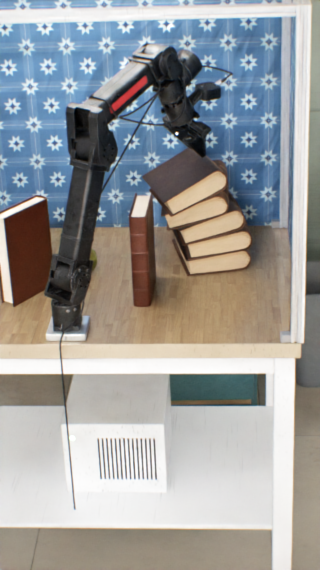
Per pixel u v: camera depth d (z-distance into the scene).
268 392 2.874
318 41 3.260
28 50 2.556
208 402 3.199
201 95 2.344
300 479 2.981
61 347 2.215
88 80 2.580
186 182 2.403
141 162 2.663
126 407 2.555
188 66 2.304
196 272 2.480
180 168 2.485
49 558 2.728
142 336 2.228
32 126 2.639
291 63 2.448
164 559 2.708
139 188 2.694
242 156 2.641
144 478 2.556
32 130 2.643
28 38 2.544
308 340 3.314
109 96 2.143
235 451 2.711
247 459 2.678
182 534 2.791
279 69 2.541
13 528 2.839
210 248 2.458
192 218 2.427
